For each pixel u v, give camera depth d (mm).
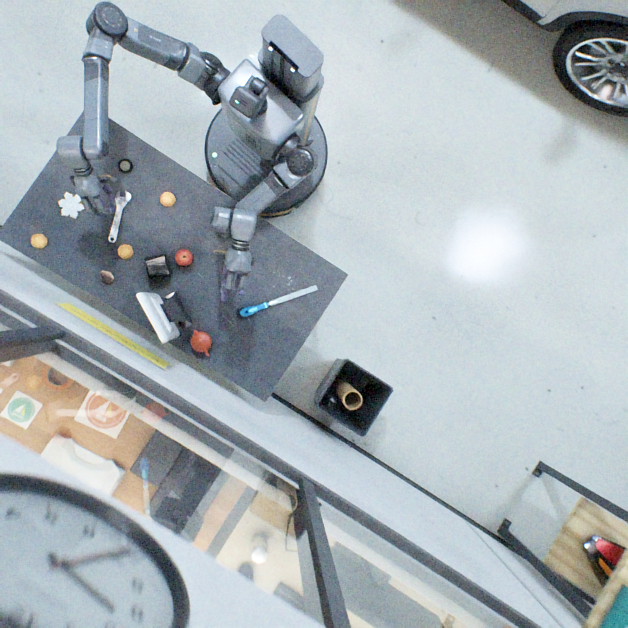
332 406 2967
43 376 2213
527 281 3226
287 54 1903
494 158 3216
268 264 2350
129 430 2261
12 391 2227
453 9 3202
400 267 3168
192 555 919
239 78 2084
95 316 2240
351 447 3027
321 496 1925
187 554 913
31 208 2277
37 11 3024
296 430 2509
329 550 1411
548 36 3244
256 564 2357
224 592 875
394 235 3167
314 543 1408
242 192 2839
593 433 3248
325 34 3144
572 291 3246
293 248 2359
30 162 3013
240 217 1821
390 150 3168
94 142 1847
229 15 3102
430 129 3187
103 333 2038
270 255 2351
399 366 3163
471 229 3202
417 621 2089
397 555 1944
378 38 3167
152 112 3065
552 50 3246
